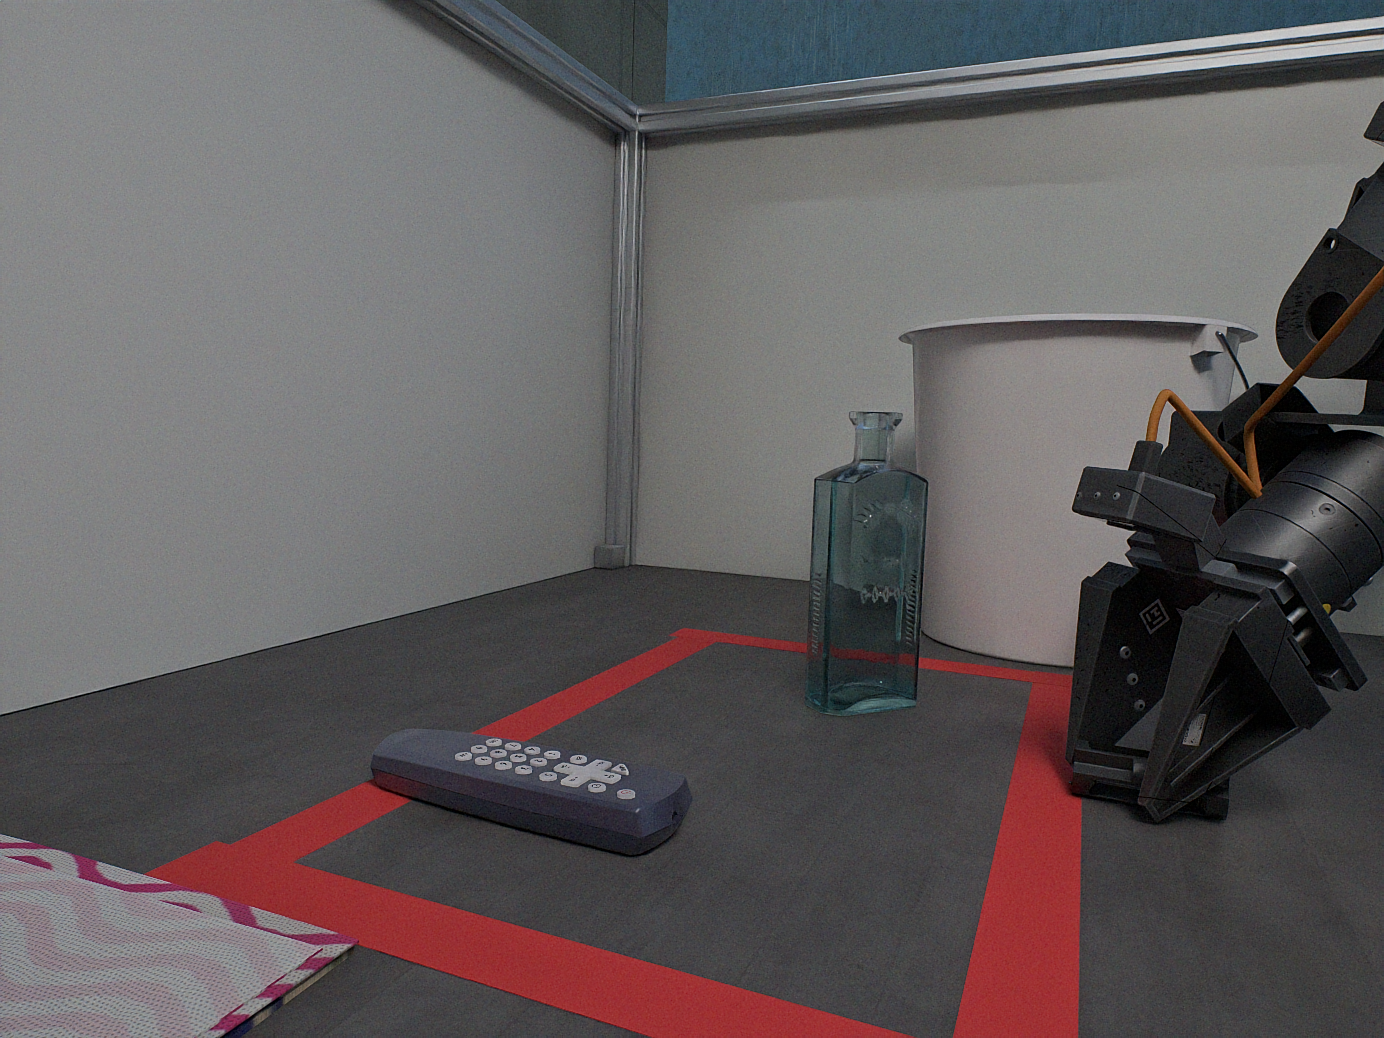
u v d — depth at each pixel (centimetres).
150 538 60.1
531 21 140.6
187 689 58.7
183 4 59.8
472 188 88.2
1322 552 42.7
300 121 69.0
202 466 63.3
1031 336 69.1
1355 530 42.9
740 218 110.2
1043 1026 27.6
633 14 170.9
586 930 32.1
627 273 113.3
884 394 105.0
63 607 55.3
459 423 88.7
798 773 47.6
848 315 106.0
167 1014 25.9
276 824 39.6
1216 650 39.9
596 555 114.3
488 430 93.0
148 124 58.2
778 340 109.4
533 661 68.4
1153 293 93.6
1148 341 67.2
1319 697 41.1
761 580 109.3
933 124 100.9
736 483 112.7
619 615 86.2
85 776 44.2
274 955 28.9
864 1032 27.0
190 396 62.1
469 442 90.3
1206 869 38.3
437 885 34.9
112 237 56.5
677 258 113.8
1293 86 87.8
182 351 61.4
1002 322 69.1
